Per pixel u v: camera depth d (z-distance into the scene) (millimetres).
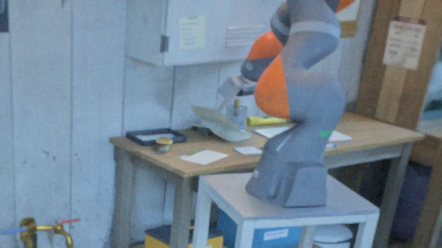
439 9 3225
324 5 2362
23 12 2590
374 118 3602
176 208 2811
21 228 2844
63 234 2895
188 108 3139
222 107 2989
